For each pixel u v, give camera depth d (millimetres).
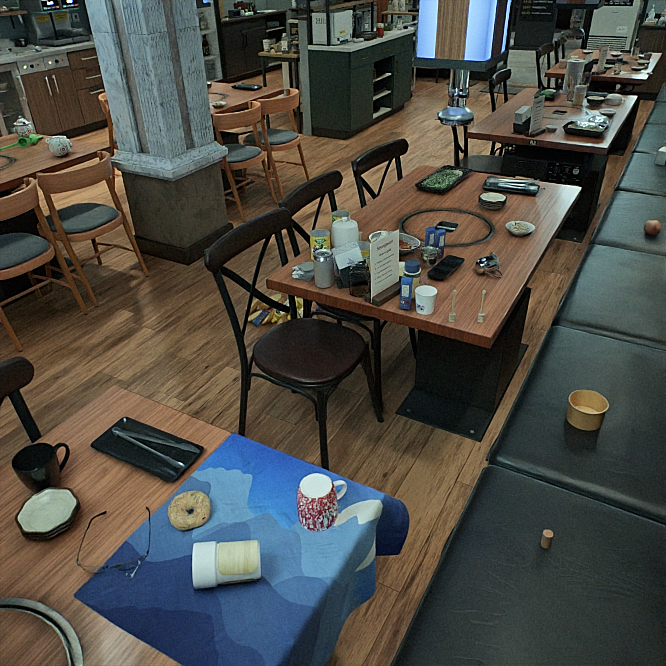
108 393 1592
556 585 1383
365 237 2395
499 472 1691
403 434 2489
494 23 1952
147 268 3841
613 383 2006
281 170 5447
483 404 2584
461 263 2142
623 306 2415
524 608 1337
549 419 1864
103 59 3384
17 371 1468
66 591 1103
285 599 1077
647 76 4977
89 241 4220
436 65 2036
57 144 3374
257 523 1221
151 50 3196
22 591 1105
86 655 1001
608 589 1372
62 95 6256
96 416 1515
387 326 3191
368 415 2594
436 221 2517
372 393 2444
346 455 2395
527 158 3642
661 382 2006
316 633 1093
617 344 2203
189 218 3783
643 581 1390
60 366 2957
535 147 3821
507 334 2377
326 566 1130
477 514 1568
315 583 1100
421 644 1282
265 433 2514
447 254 2247
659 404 1913
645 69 5238
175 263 3892
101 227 3337
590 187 3981
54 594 1098
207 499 1245
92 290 3610
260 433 2515
